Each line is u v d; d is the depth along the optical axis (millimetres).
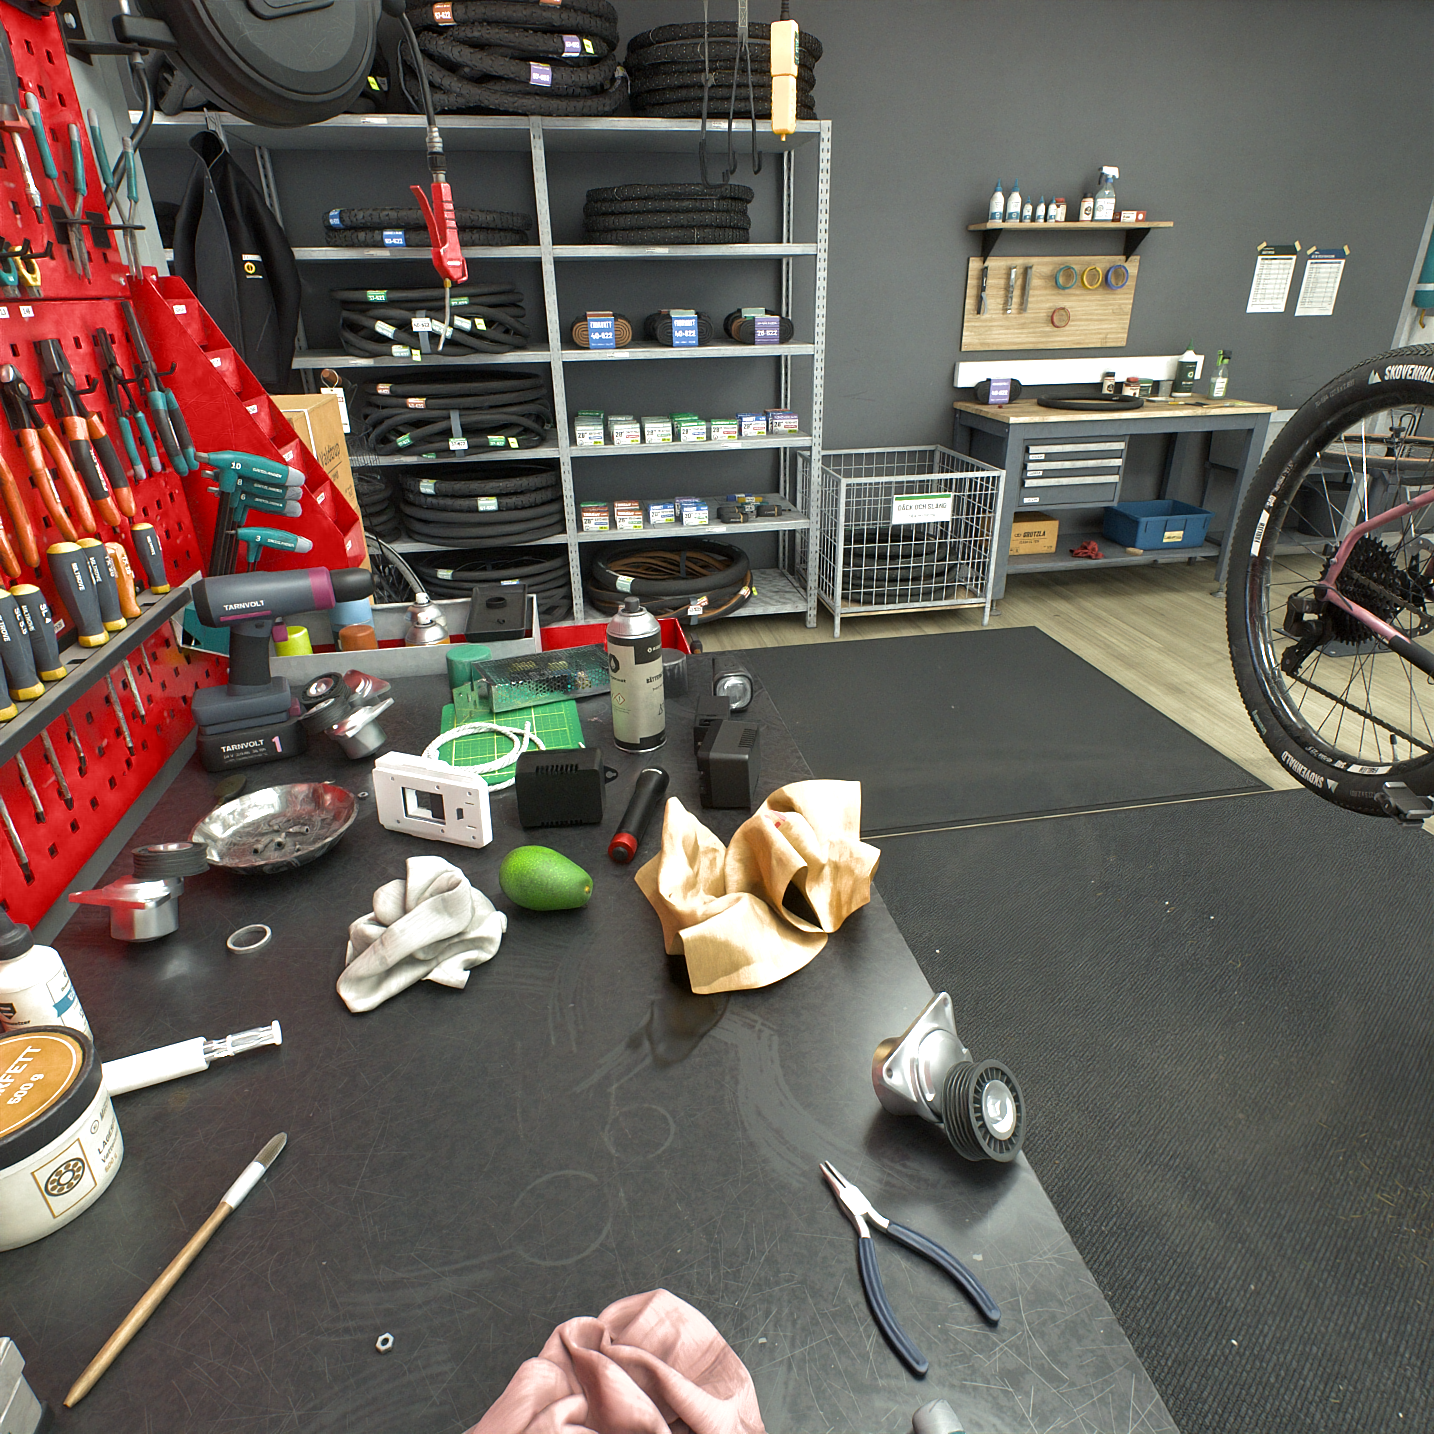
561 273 3886
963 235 4116
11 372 811
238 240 3002
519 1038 686
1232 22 3947
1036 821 2630
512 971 754
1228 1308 1374
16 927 633
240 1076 657
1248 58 4020
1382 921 2193
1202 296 4435
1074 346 4408
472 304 3269
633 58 3170
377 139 3329
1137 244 4183
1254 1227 1491
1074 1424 449
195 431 1191
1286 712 1617
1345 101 4171
